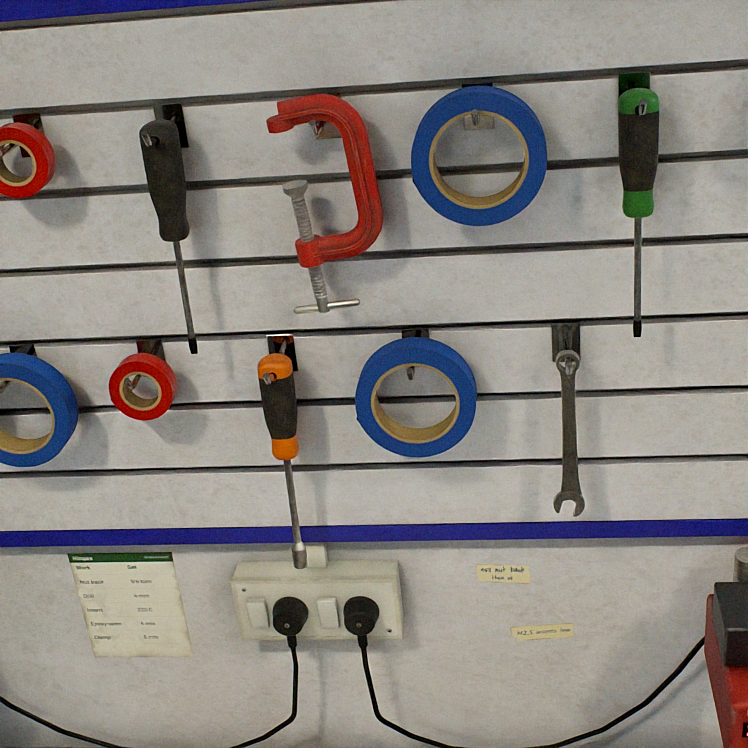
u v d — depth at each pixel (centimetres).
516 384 114.5
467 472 119.9
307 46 101.0
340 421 118.6
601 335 111.1
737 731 108.3
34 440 119.1
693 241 106.4
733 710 107.3
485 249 109.5
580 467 118.3
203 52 102.2
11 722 146.8
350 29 99.9
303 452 120.8
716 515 119.3
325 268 110.7
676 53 98.1
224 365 116.9
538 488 120.0
